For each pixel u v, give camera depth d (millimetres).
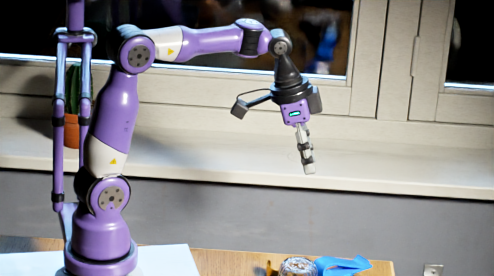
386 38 2538
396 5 2511
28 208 2536
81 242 2075
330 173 2472
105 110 2004
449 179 2480
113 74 2002
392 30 2531
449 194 2463
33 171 2505
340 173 2475
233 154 2526
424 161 2548
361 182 2459
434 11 2517
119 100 2000
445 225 2523
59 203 2256
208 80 2588
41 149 2495
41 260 2276
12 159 2463
